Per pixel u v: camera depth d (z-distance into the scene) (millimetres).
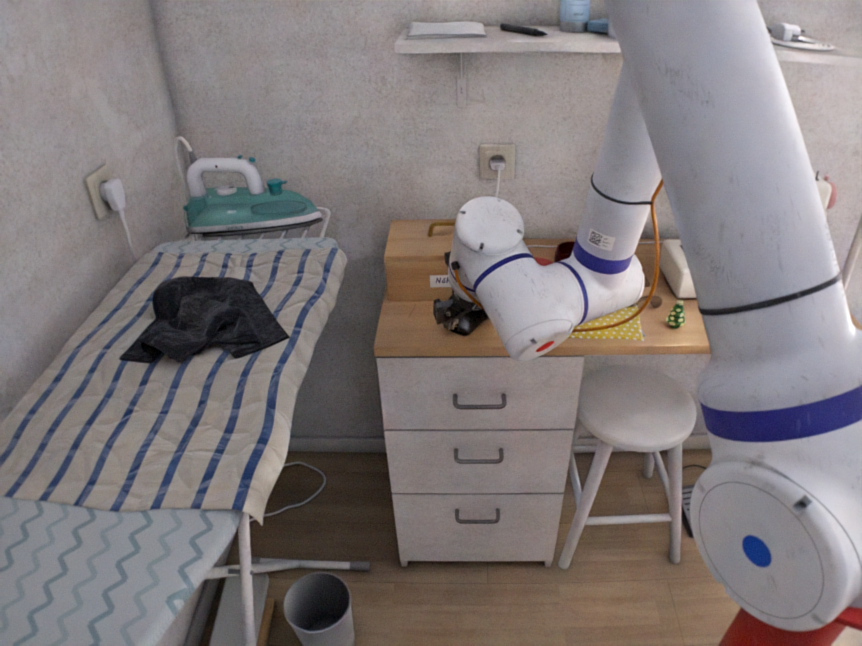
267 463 680
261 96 1300
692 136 433
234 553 1596
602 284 852
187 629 1335
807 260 416
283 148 1368
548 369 1141
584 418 1379
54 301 913
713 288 457
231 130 1345
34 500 622
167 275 1050
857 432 402
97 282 1038
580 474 1806
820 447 407
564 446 1258
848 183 1357
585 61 1237
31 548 567
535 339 798
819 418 405
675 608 1415
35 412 746
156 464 671
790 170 414
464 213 861
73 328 965
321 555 1591
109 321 927
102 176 1030
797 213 414
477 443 1259
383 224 1472
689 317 1173
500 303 827
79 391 783
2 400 785
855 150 1309
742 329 443
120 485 643
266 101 1306
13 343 813
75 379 805
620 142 709
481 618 1426
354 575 1538
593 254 825
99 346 872
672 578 1488
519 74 1259
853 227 1422
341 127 1338
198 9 1193
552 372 1145
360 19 1204
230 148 1370
